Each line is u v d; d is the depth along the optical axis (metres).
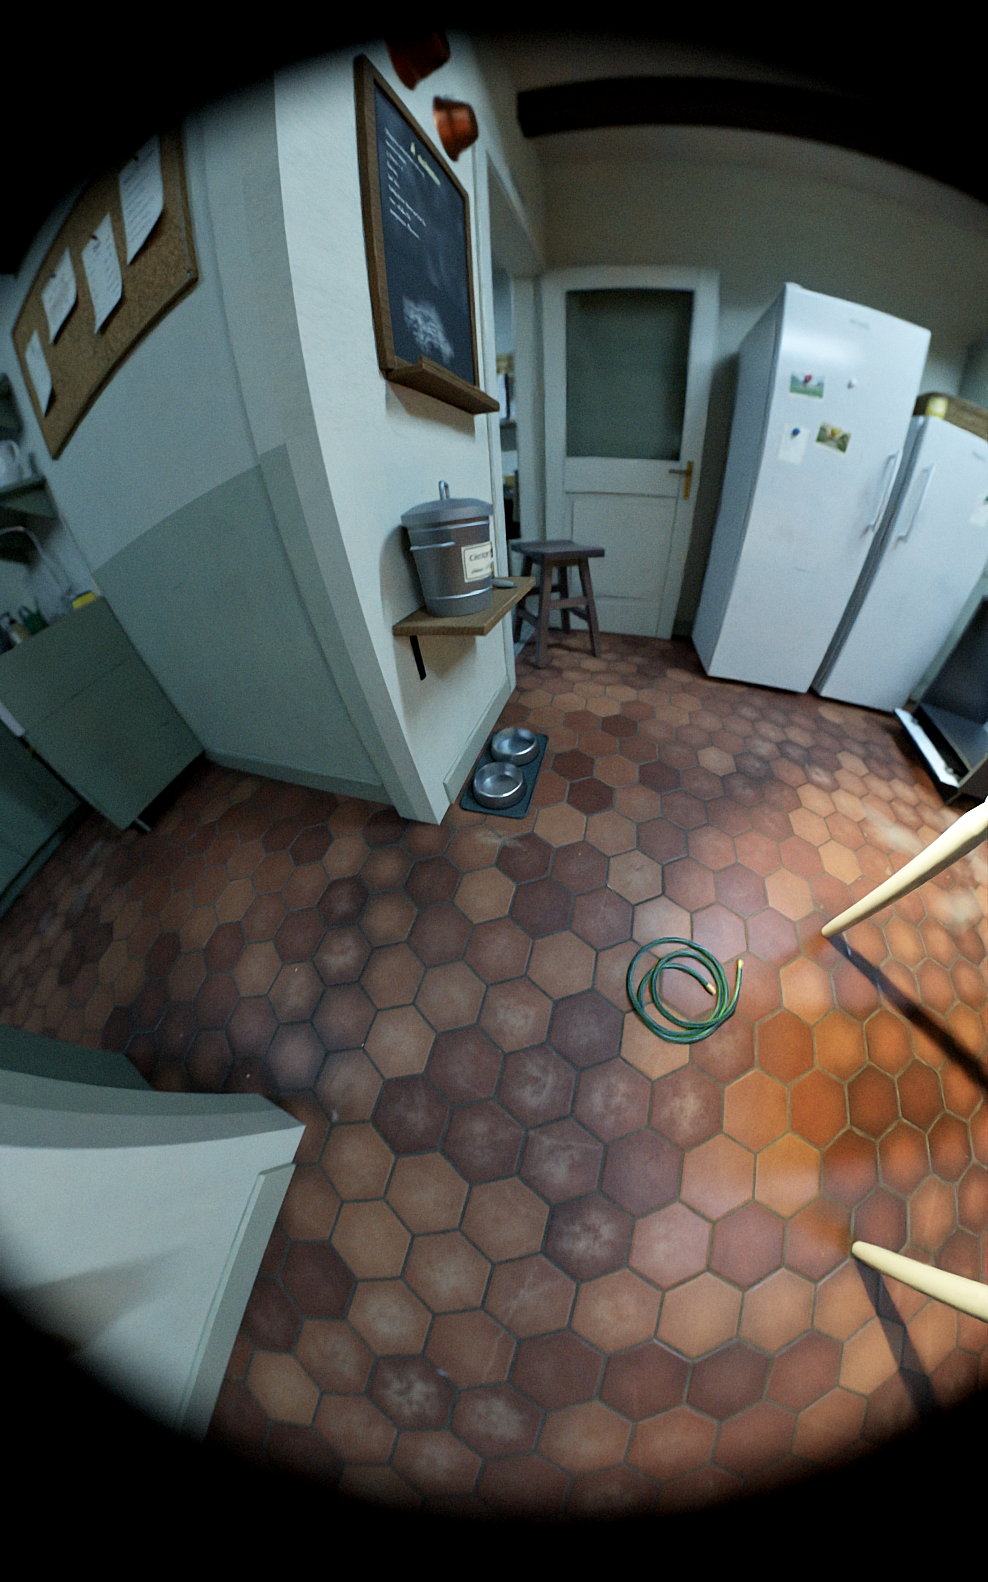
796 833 0.952
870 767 1.162
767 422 0.781
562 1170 0.417
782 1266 0.223
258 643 0.710
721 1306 0.193
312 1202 0.328
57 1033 0.382
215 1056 0.498
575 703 1.501
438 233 0.260
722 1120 0.455
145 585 0.613
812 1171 0.341
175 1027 0.519
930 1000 0.516
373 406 0.392
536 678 1.677
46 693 0.539
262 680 0.809
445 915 0.818
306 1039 0.571
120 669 0.792
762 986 0.643
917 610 1.032
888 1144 0.328
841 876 0.823
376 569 0.552
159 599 0.646
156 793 1.014
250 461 0.385
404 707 0.750
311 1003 0.632
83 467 0.331
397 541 0.586
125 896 0.762
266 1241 0.244
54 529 0.449
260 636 0.692
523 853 0.953
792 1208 0.300
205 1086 0.442
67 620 0.557
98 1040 0.423
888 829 0.925
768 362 0.662
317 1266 0.237
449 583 0.596
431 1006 0.654
